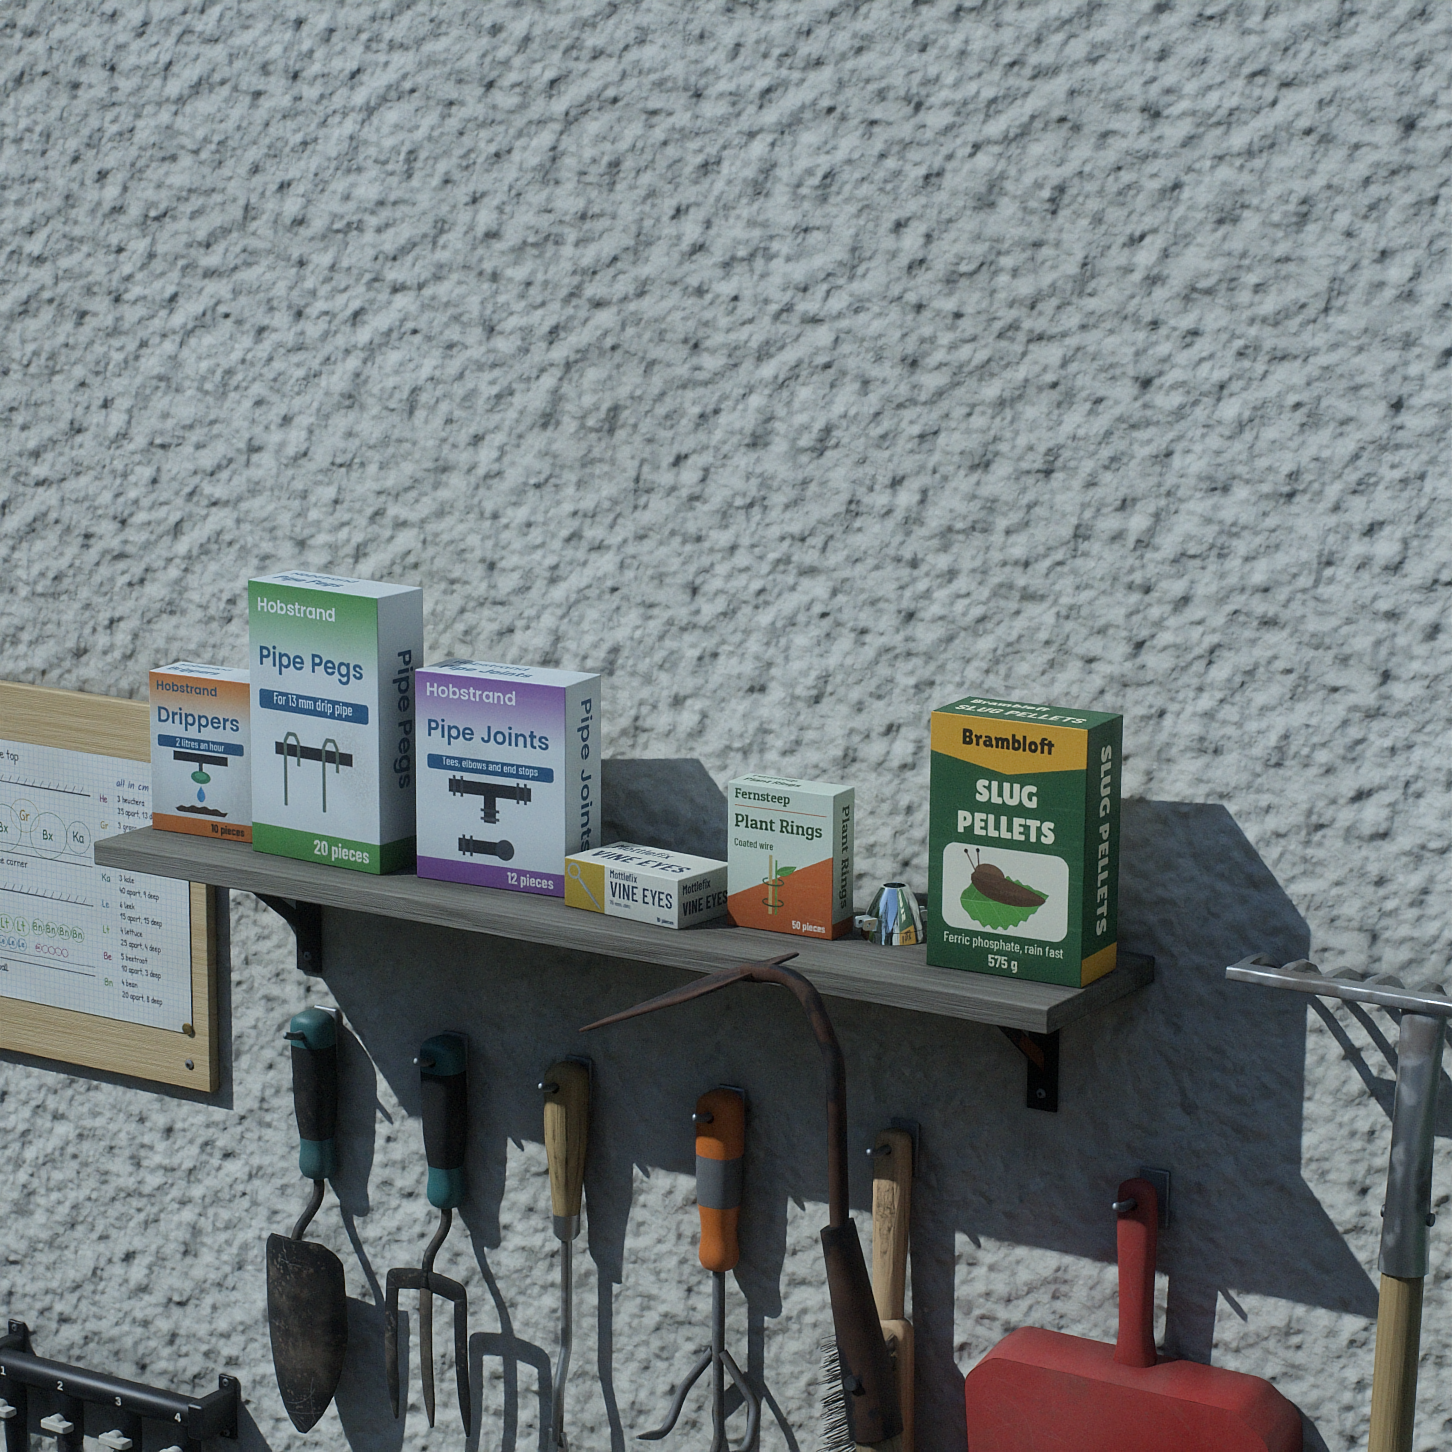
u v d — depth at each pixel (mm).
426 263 2840
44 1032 3154
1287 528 2521
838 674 2717
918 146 2613
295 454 2934
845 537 2695
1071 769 2519
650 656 2797
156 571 3025
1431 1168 2461
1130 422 2566
